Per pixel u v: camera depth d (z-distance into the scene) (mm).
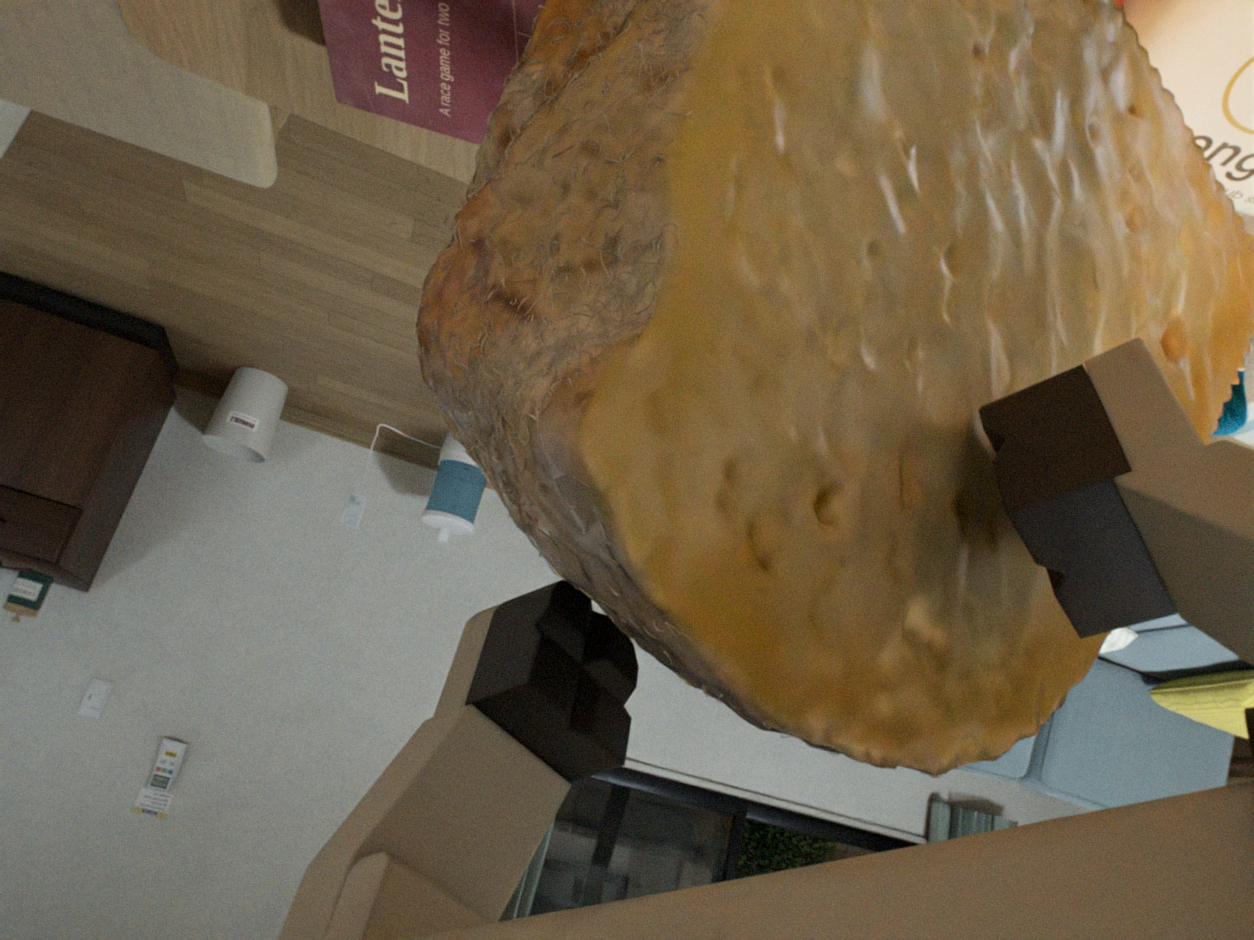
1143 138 110
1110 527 70
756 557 71
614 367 66
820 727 73
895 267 83
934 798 3670
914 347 84
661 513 66
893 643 78
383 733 3074
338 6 446
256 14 509
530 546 3416
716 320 71
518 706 98
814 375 76
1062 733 2306
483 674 101
